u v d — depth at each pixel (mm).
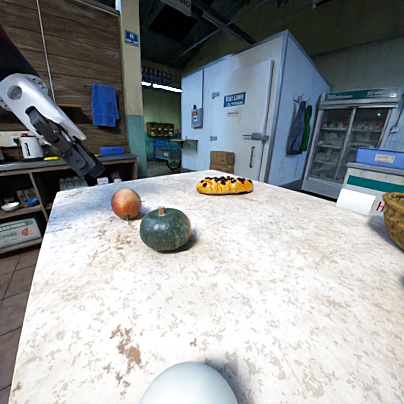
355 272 177
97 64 1427
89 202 359
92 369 90
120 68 1566
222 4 3659
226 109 2369
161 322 125
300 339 112
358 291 151
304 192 3292
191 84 2944
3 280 961
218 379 56
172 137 7253
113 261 188
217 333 118
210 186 420
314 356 101
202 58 5347
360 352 100
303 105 2048
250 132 2156
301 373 92
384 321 120
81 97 1447
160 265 188
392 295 144
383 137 2077
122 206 265
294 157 2653
